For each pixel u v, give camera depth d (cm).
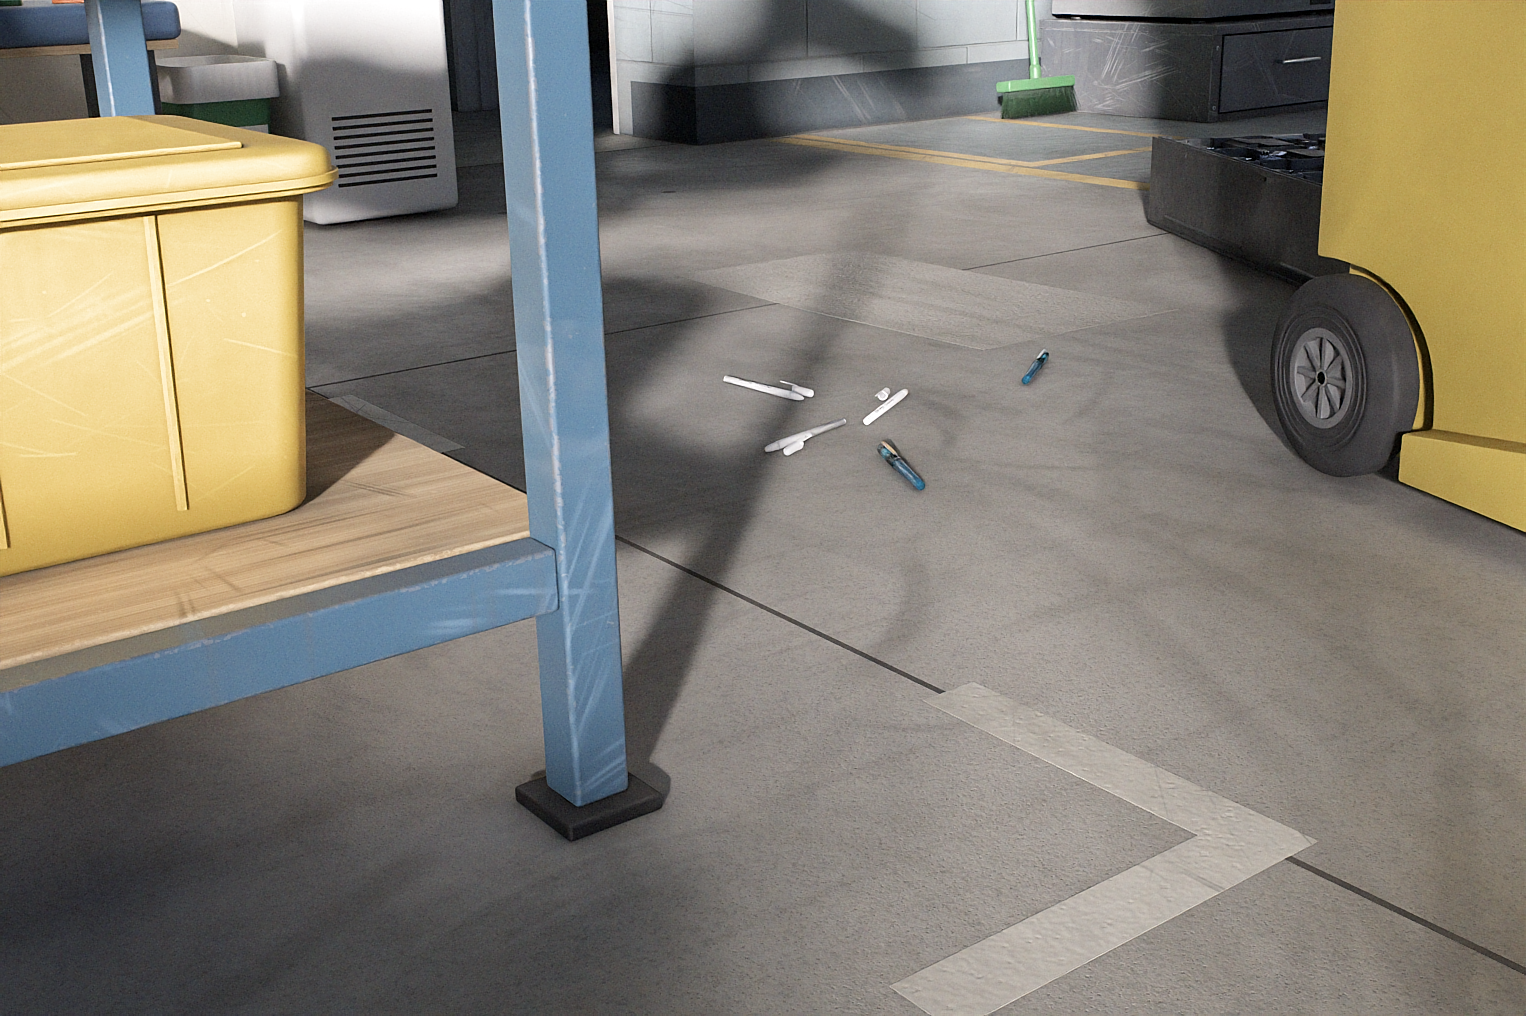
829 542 155.3
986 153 417.9
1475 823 104.7
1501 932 93.4
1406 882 98.5
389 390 211.4
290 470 107.3
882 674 127.6
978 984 89.9
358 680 128.7
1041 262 281.6
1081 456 178.6
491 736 119.2
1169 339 227.7
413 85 332.1
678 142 453.5
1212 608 138.3
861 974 91.0
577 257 96.7
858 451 182.2
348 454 120.7
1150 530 156.4
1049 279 268.0
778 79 457.9
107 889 101.0
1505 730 116.5
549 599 101.7
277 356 104.2
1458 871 99.5
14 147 102.0
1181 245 293.4
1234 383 205.3
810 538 156.5
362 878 101.5
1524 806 106.5
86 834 107.3
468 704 124.3
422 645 97.2
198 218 98.6
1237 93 472.3
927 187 365.7
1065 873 100.3
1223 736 116.6
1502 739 115.2
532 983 91.0
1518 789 108.6
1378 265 163.2
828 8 462.2
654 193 366.5
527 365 99.3
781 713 121.6
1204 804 107.6
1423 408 162.1
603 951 93.7
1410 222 158.2
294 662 92.6
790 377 213.0
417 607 96.4
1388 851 101.8
